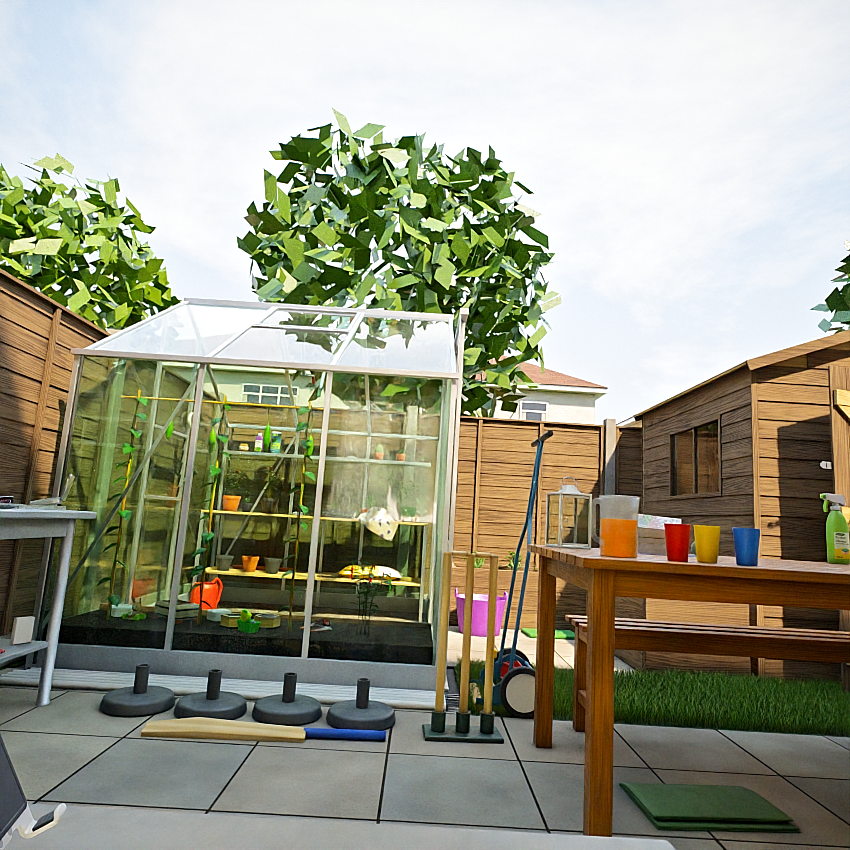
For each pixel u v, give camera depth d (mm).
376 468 5617
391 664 2882
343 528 5523
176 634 2923
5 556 2857
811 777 2118
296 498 5561
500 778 1946
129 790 1712
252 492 5557
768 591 1665
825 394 3754
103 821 407
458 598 4451
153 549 4453
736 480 3874
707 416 4321
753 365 3691
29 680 2587
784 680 3386
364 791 1796
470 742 2247
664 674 3391
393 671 2877
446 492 3015
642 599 3557
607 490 5573
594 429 5712
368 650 2928
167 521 4668
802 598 1664
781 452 3690
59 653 2862
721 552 4007
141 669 2419
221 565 4885
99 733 2115
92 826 400
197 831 402
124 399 3889
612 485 5581
